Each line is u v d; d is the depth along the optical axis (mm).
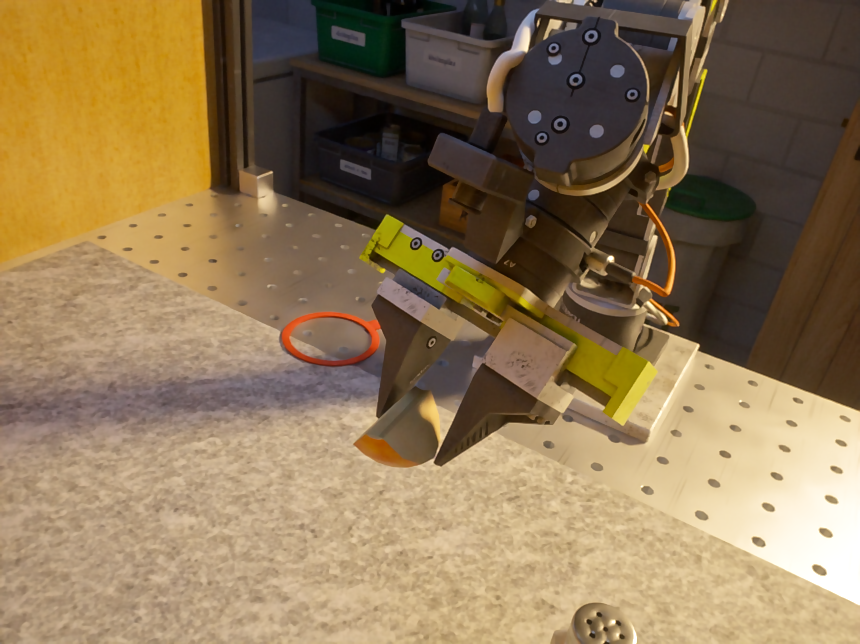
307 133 2446
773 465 732
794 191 2045
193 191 1126
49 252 929
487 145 331
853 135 1649
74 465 626
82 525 574
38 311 814
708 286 2058
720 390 834
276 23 2607
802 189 2032
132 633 502
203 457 651
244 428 689
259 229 1051
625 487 681
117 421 678
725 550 627
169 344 789
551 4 356
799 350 1913
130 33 933
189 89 1047
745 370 876
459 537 606
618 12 348
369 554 581
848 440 781
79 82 897
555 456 707
